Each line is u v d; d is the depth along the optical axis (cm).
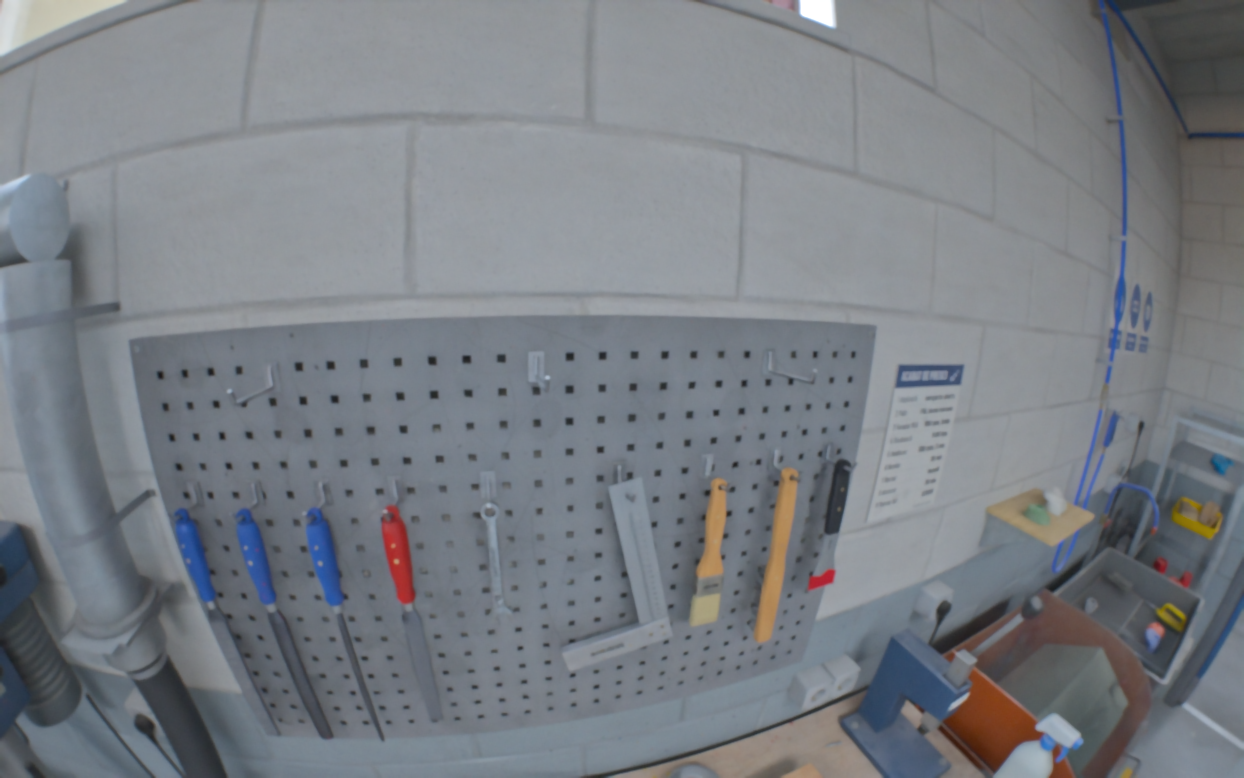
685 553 62.9
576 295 52.2
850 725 80.3
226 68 33.6
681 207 52.5
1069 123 70.8
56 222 25.9
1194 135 92.5
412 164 43.6
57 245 26.7
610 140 48.2
